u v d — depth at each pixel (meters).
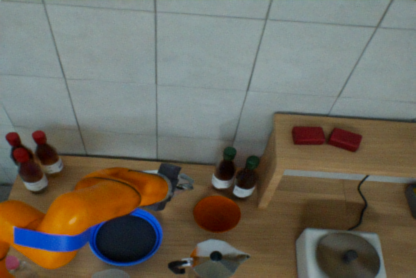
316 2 0.893
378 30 0.947
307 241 1.183
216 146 1.385
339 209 1.374
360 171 1.093
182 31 0.979
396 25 0.933
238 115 1.238
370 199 1.400
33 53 1.066
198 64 1.067
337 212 1.367
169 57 1.052
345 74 1.070
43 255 0.811
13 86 1.179
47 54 1.066
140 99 1.199
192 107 1.217
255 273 1.242
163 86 1.146
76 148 1.441
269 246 1.291
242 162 1.462
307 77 1.087
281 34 0.971
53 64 1.096
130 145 1.407
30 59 1.085
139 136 1.358
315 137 1.110
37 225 0.835
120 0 0.915
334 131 1.124
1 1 0.935
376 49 0.994
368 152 1.123
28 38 1.023
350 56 1.018
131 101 1.209
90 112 1.263
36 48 1.050
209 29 0.969
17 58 1.084
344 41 0.979
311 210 1.367
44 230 0.807
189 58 1.051
